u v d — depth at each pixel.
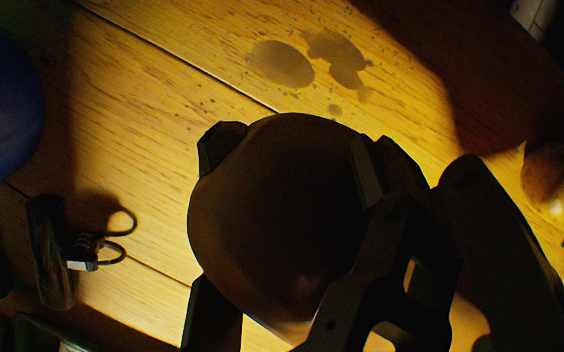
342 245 0.128
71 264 0.271
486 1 0.259
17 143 0.240
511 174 0.306
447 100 0.284
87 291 0.329
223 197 0.137
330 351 0.076
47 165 0.289
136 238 0.312
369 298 0.080
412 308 0.086
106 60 0.265
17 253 0.315
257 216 0.130
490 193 0.075
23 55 0.252
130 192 0.299
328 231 0.128
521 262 0.060
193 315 0.147
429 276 0.100
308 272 0.128
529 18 1.094
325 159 0.135
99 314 0.338
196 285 0.161
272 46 0.266
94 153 0.287
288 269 0.129
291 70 0.272
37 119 0.264
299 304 0.132
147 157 0.290
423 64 0.274
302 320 0.136
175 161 0.292
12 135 0.229
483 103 0.285
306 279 0.129
